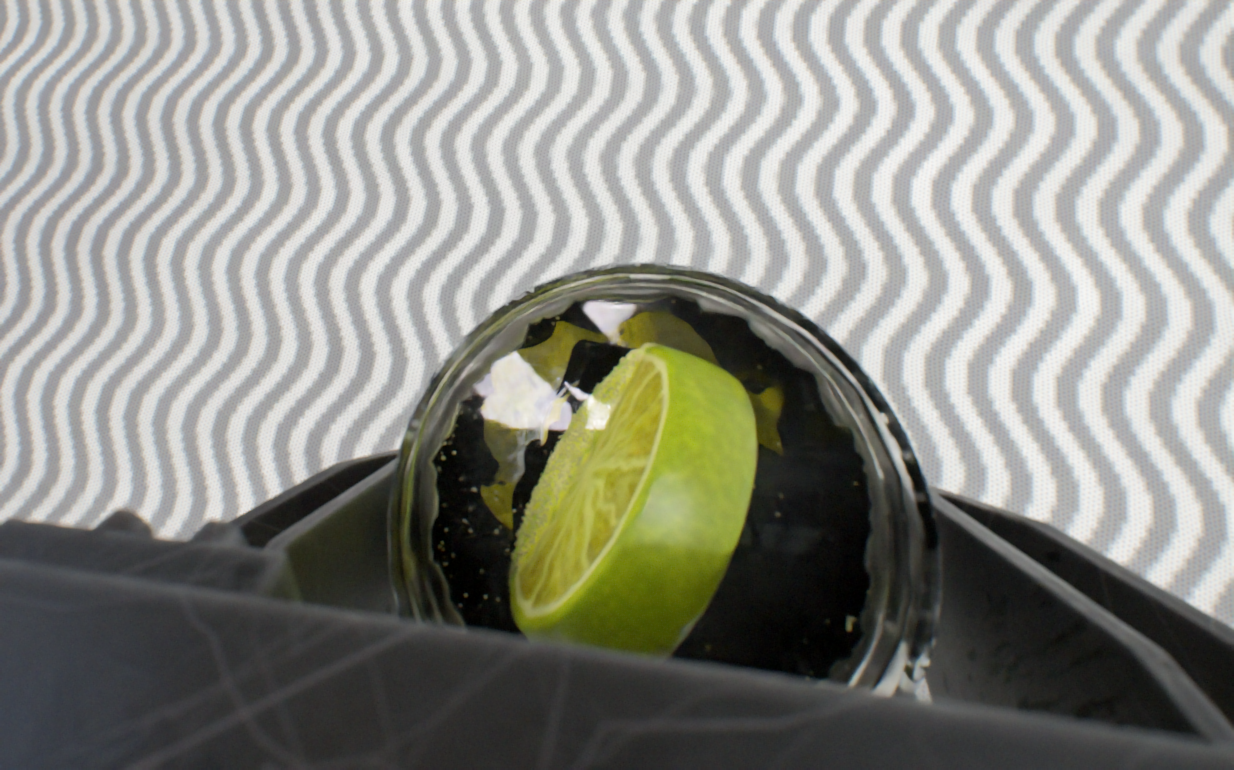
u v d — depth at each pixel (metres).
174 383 0.254
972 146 0.230
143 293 0.265
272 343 0.252
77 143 0.288
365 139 0.267
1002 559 0.057
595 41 0.263
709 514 0.059
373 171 0.263
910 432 0.211
